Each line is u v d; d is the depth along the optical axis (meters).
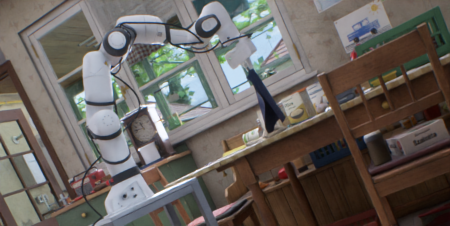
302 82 3.502
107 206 2.120
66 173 4.268
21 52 4.103
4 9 4.049
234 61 2.372
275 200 3.352
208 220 2.113
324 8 3.338
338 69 1.841
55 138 4.213
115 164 2.113
